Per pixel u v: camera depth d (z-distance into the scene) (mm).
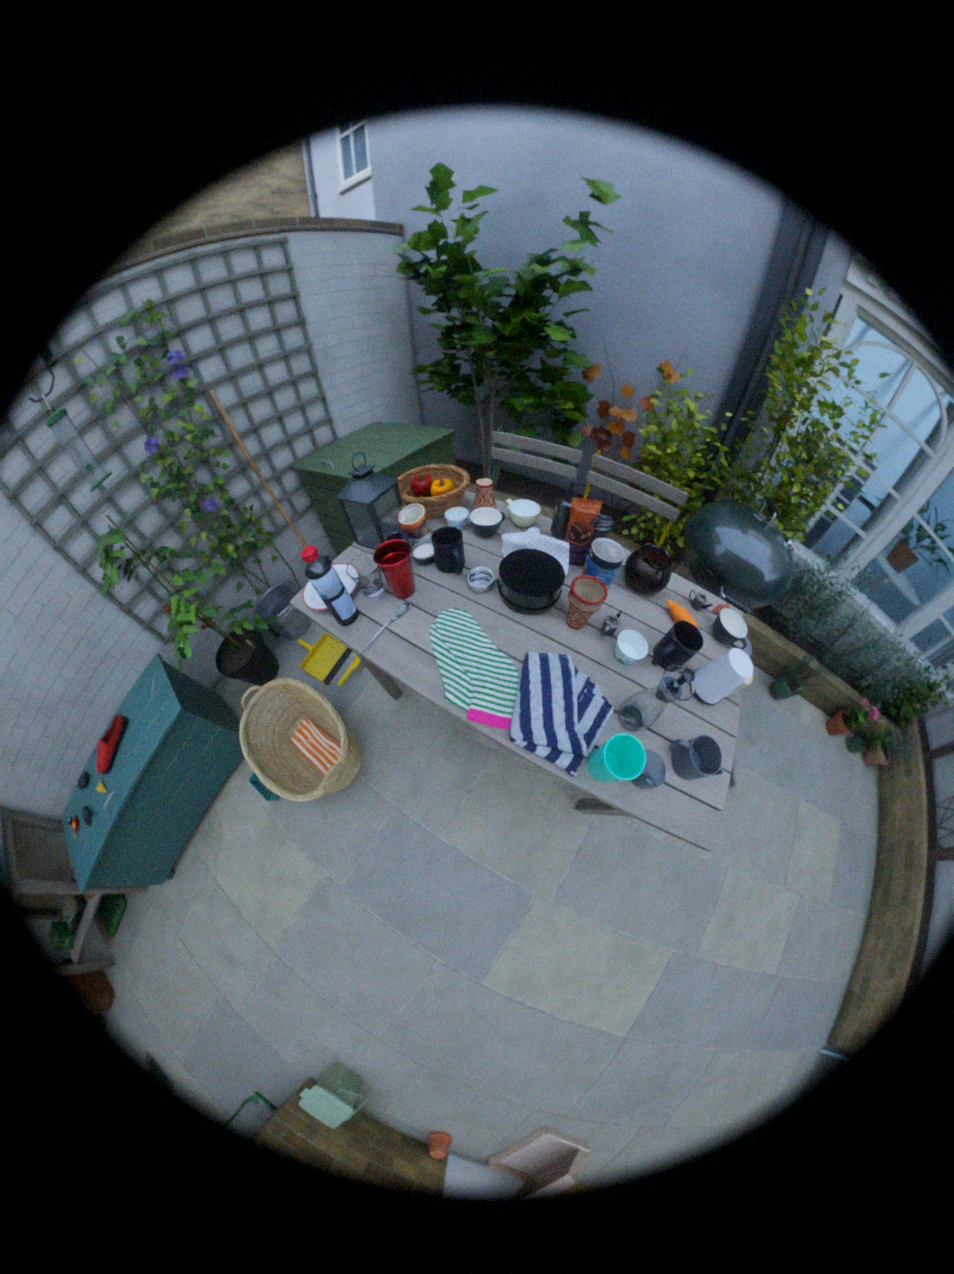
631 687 575
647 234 399
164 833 712
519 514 853
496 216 516
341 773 948
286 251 403
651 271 539
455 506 857
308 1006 578
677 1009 571
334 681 1371
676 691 398
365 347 1092
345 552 788
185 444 670
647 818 440
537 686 545
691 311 605
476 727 533
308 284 606
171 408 531
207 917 695
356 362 1118
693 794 456
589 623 658
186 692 881
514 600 634
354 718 1277
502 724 532
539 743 485
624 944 779
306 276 567
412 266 675
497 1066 496
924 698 681
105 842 414
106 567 453
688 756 439
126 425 407
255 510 1150
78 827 384
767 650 1299
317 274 593
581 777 484
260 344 666
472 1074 470
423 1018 619
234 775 1086
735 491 1029
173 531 806
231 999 494
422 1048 536
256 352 673
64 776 456
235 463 926
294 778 1031
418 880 936
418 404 1687
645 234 403
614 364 991
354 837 1007
